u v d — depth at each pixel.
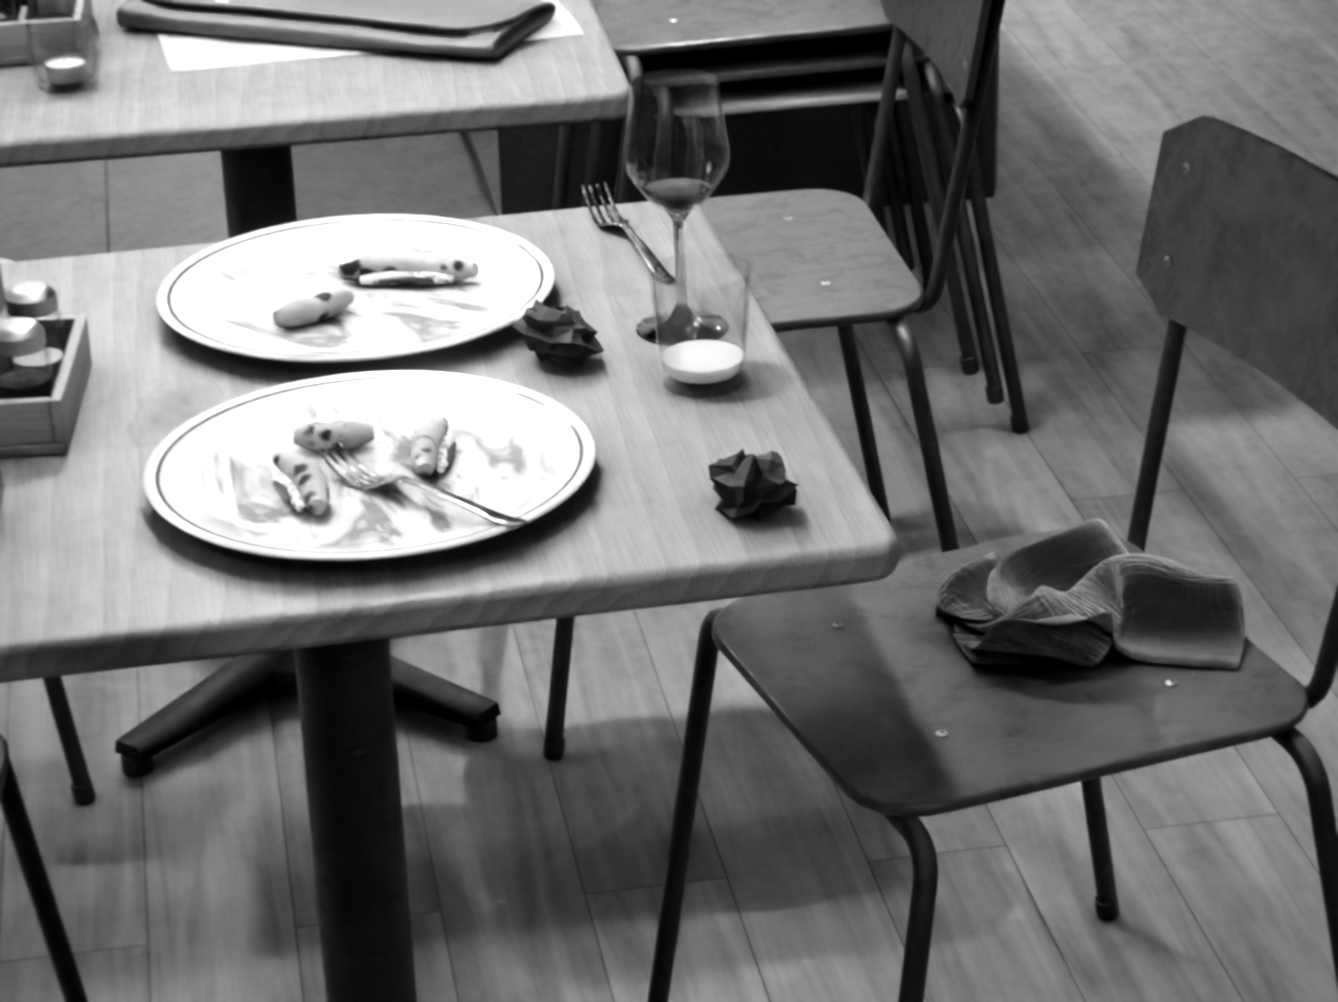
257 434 2.296
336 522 2.166
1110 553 2.709
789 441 2.276
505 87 3.025
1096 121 5.212
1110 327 4.424
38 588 2.103
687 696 3.514
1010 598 2.633
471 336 2.420
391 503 2.191
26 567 2.132
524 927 3.107
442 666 3.594
